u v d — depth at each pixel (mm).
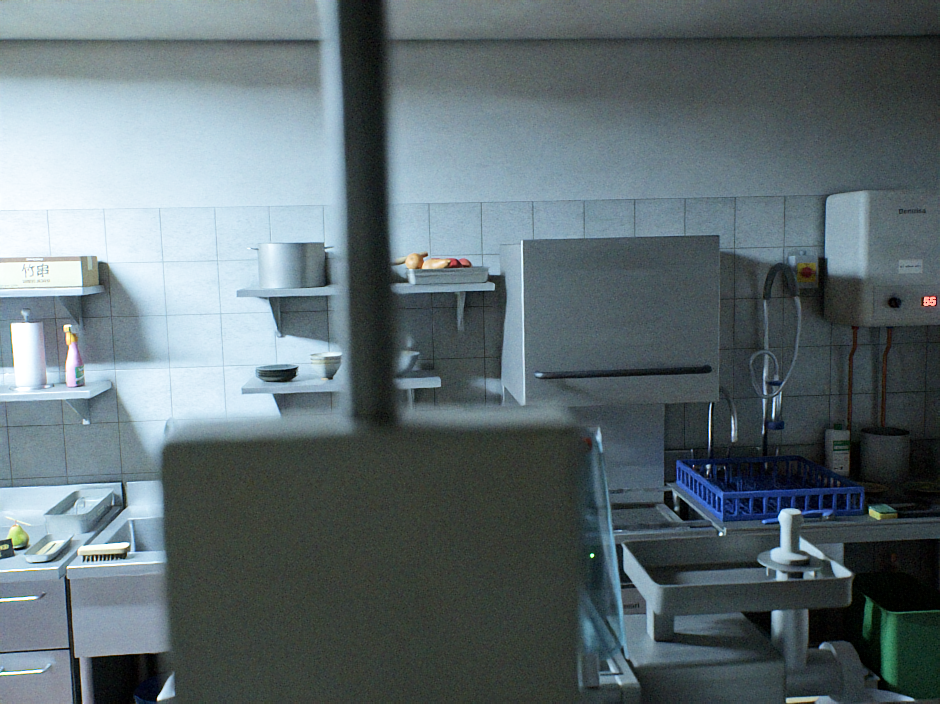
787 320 3696
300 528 321
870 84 3620
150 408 3514
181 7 2927
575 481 329
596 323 2961
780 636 1671
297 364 3545
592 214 3581
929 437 3804
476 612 330
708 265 2972
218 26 3181
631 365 2987
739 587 1545
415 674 331
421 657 331
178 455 315
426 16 3102
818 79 3600
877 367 3751
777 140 3612
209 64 3396
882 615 3210
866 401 3763
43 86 3354
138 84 3382
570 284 2940
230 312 3501
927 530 3094
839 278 3533
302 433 321
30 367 3292
